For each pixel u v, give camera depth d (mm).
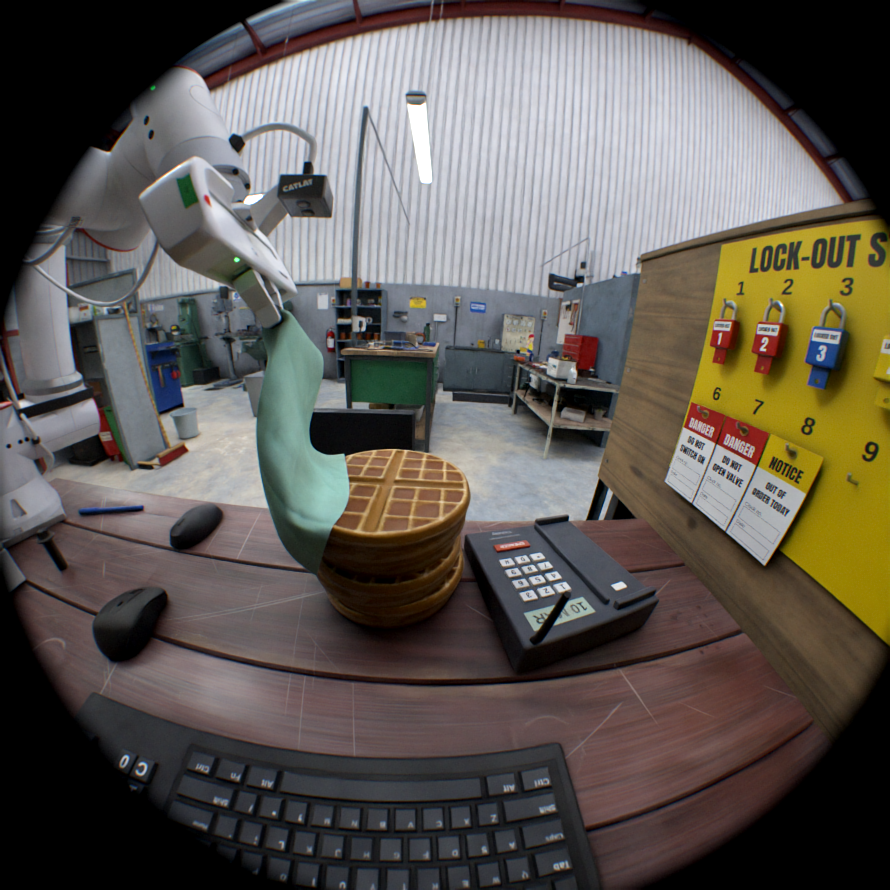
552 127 3842
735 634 271
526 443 2924
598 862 99
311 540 223
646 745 174
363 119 1612
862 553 162
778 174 3889
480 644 279
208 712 166
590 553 368
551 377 2525
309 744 168
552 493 2032
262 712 181
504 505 1853
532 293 5122
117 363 1488
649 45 2929
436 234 4632
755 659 230
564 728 197
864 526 165
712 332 357
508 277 4981
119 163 124
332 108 3467
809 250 205
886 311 137
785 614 238
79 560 252
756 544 287
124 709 130
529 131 3875
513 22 2856
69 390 315
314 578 337
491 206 4450
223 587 294
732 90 3160
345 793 130
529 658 239
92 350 1638
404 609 277
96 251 3534
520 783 148
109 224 154
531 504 1883
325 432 664
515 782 147
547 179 4262
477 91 3521
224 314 4357
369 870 88
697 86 3227
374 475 312
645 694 219
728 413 358
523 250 4792
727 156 3878
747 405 325
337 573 265
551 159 4130
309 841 97
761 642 259
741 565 318
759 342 280
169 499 429
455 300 5016
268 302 210
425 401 2389
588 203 4446
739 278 316
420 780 148
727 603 328
